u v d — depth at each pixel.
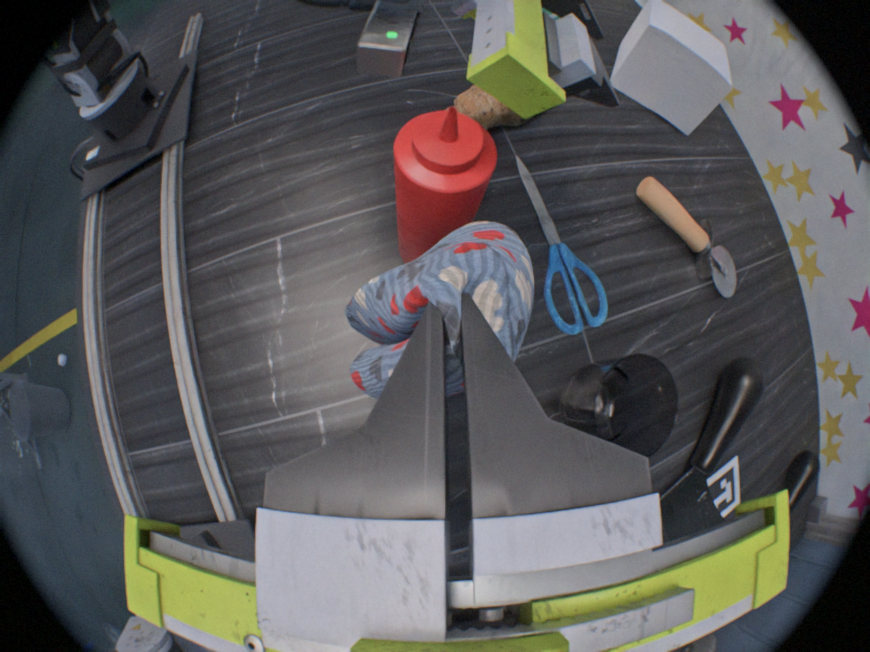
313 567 0.058
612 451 0.068
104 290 0.313
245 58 0.364
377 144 0.352
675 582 0.056
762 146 0.364
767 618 0.703
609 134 0.374
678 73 0.301
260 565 0.058
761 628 0.673
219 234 0.330
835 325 0.305
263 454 0.306
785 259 0.377
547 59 0.117
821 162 0.251
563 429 0.073
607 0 0.432
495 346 0.091
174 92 0.316
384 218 0.341
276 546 0.060
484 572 0.056
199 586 0.063
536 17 0.116
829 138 0.212
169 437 0.300
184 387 0.289
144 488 0.289
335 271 0.332
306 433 0.311
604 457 0.067
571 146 0.366
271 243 0.332
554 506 0.063
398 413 0.079
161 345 0.312
